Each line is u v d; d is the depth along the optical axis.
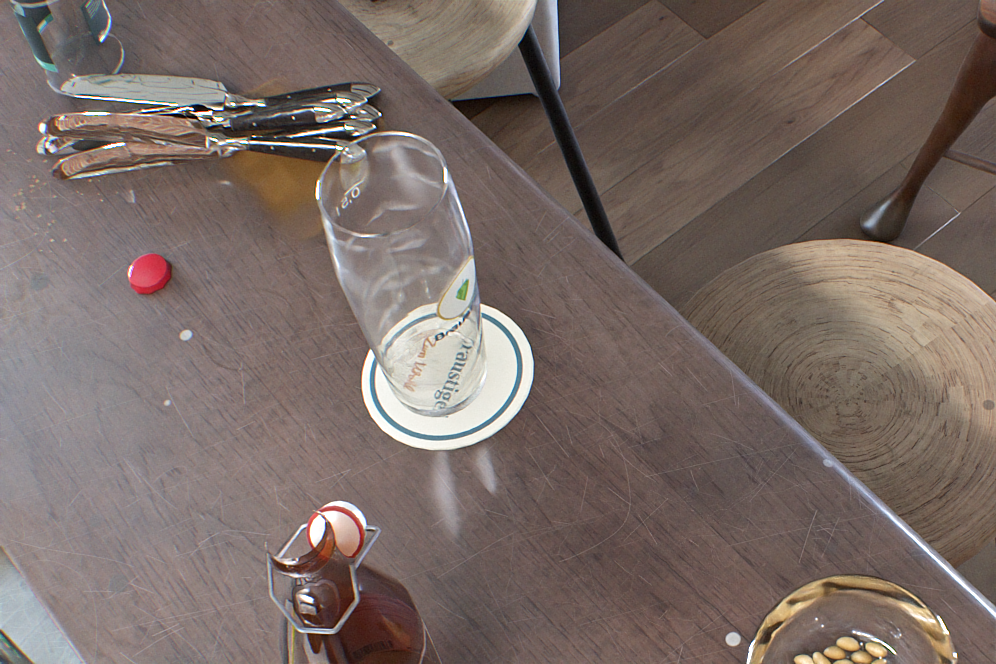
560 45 2.591
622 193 2.442
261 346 1.001
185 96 1.075
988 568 2.145
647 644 0.906
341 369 0.992
